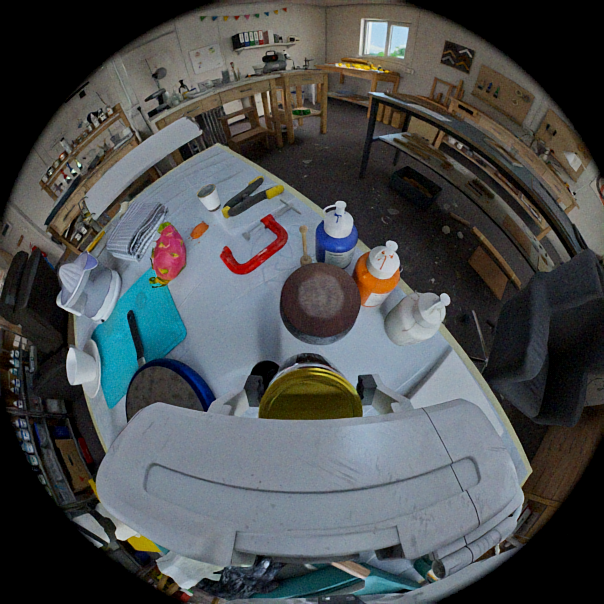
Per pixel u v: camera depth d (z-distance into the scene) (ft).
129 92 1.412
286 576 0.430
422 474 0.171
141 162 1.752
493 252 3.908
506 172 1.693
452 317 3.457
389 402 0.358
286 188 1.425
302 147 5.646
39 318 1.279
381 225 4.246
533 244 2.532
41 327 1.339
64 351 2.001
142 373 0.858
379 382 0.403
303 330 0.800
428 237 4.139
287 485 0.174
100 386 0.906
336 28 3.196
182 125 1.905
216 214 1.366
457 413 0.252
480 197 2.924
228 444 0.224
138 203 1.242
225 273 1.176
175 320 1.066
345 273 0.894
